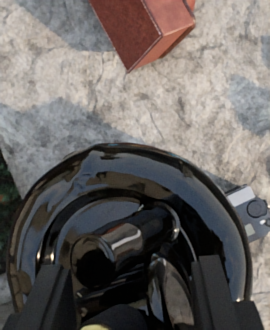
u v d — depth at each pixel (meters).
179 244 0.212
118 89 0.495
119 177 0.218
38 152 0.500
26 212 0.231
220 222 0.209
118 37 0.461
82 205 0.231
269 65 0.491
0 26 0.497
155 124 0.496
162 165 0.215
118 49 0.469
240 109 0.493
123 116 0.496
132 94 0.495
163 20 0.412
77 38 0.495
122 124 0.497
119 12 0.443
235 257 0.209
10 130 0.500
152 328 0.141
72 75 0.496
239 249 0.210
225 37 0.491
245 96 0.492
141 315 0.142
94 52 0.495
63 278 0.140
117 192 0.224
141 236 0.169
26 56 0.497
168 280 0.151
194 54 0.492
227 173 0.495
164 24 0.411
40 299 0.127
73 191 0.224
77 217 0.234
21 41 0.497
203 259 0.142
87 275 0.150
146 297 0.143
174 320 0.145
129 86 0.495
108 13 0.457
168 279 0.151
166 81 0.494
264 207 0.425
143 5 0.412
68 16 0.494
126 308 0.141
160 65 0.494
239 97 0.493
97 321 0.129
